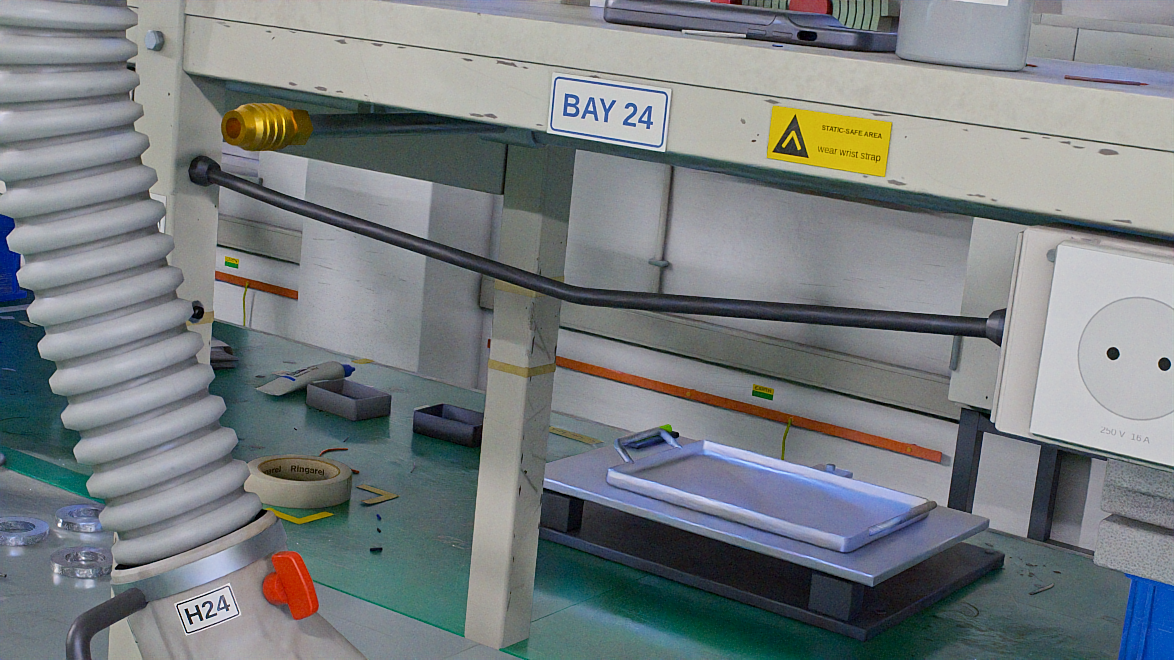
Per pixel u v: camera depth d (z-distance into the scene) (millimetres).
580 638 1464
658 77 848
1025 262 751
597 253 4704
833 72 795
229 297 5515
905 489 4266
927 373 4175
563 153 1361
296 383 2153
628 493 1675
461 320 4868
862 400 4306
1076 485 4022
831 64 795
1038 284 749
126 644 1115
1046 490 3990
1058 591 1706
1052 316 738
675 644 1472
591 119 872
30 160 896
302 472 1811
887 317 808
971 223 4096
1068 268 732
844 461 4352
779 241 4388
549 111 886
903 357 4231
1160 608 1361
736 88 824
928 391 4162
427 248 957
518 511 1406
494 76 905
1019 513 4107
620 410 4717
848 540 1555
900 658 1491
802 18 932
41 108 897
